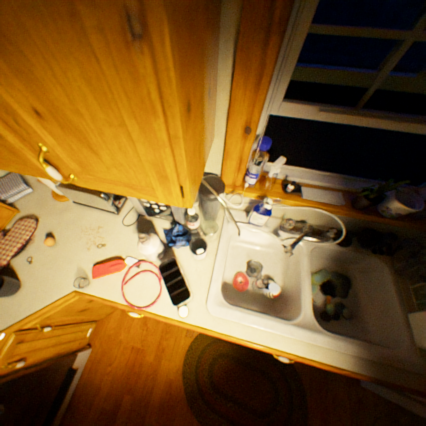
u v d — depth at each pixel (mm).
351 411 1258
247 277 993
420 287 799
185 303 772
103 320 1543
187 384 1330
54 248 929
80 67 227
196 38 270
